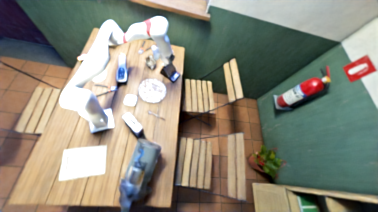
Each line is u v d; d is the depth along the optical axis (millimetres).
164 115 993
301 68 1536
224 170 1673
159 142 913
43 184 709
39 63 1693
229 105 2060
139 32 690
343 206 924
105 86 973
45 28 1260
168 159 884
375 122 959
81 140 821
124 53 1126
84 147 811
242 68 1588
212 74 1713
